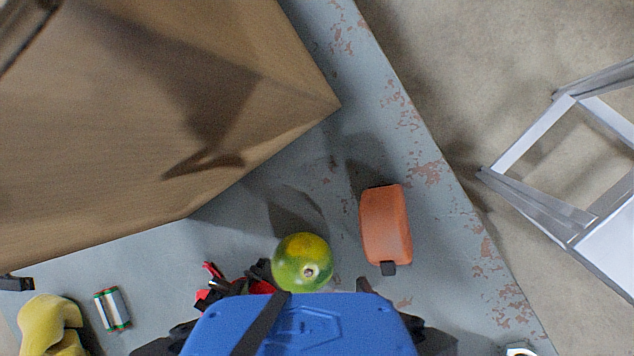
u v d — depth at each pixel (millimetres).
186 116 176
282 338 137
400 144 331
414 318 195
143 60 119
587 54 996
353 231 355
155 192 257
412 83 1140
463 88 1098
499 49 1057
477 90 1088
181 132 190
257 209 383
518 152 952
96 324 475
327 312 162
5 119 109
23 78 98
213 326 148
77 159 154
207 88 161
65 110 120
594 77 782
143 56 118
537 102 1046
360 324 150
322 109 309
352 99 339
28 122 115
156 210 303
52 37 91
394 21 1132
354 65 335
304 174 363
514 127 1071
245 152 298
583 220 356
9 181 140
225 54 150
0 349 1918
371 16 1150
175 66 133
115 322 457
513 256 1117
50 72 102
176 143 199
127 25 102
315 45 343
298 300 174
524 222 1096
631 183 338
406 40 1129
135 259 442
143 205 269
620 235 322
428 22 1104
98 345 479
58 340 441
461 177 1132
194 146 220
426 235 335
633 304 631
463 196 321
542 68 1031
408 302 348
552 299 1100
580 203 1046
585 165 1030
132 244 440
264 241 386
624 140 899
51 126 124
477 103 1092
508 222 1109
